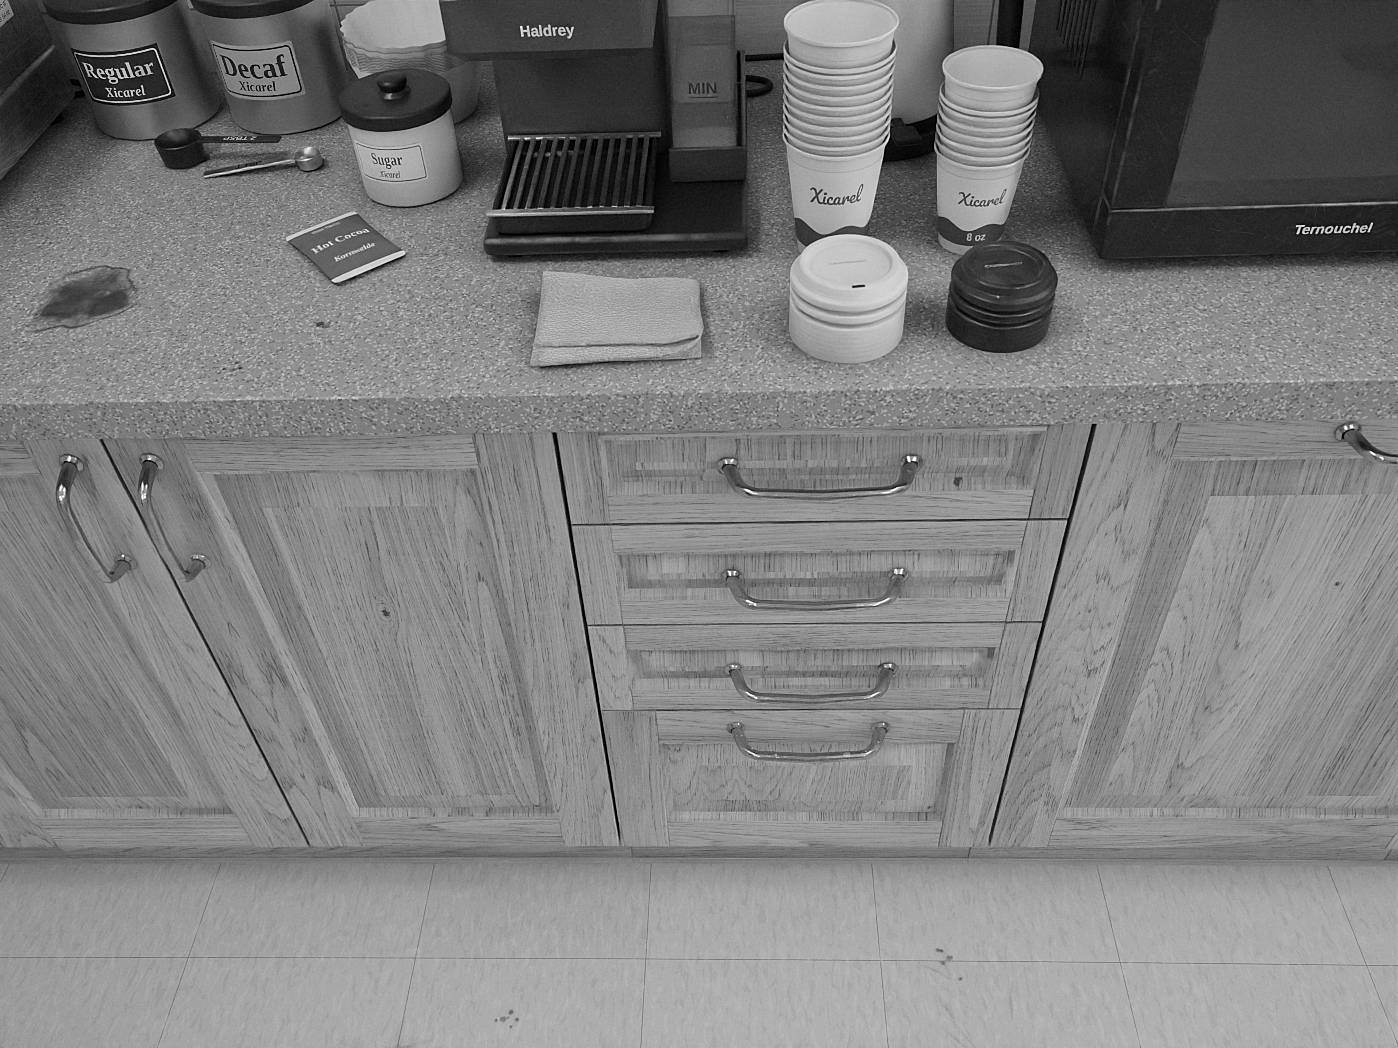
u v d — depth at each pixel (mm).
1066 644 1210
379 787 1430
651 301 1010
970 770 1371
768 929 1584
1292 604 1161
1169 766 1357
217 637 1237
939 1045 1468
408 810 1472
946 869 1635
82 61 1239
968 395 939
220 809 1484
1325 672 1232
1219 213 993
